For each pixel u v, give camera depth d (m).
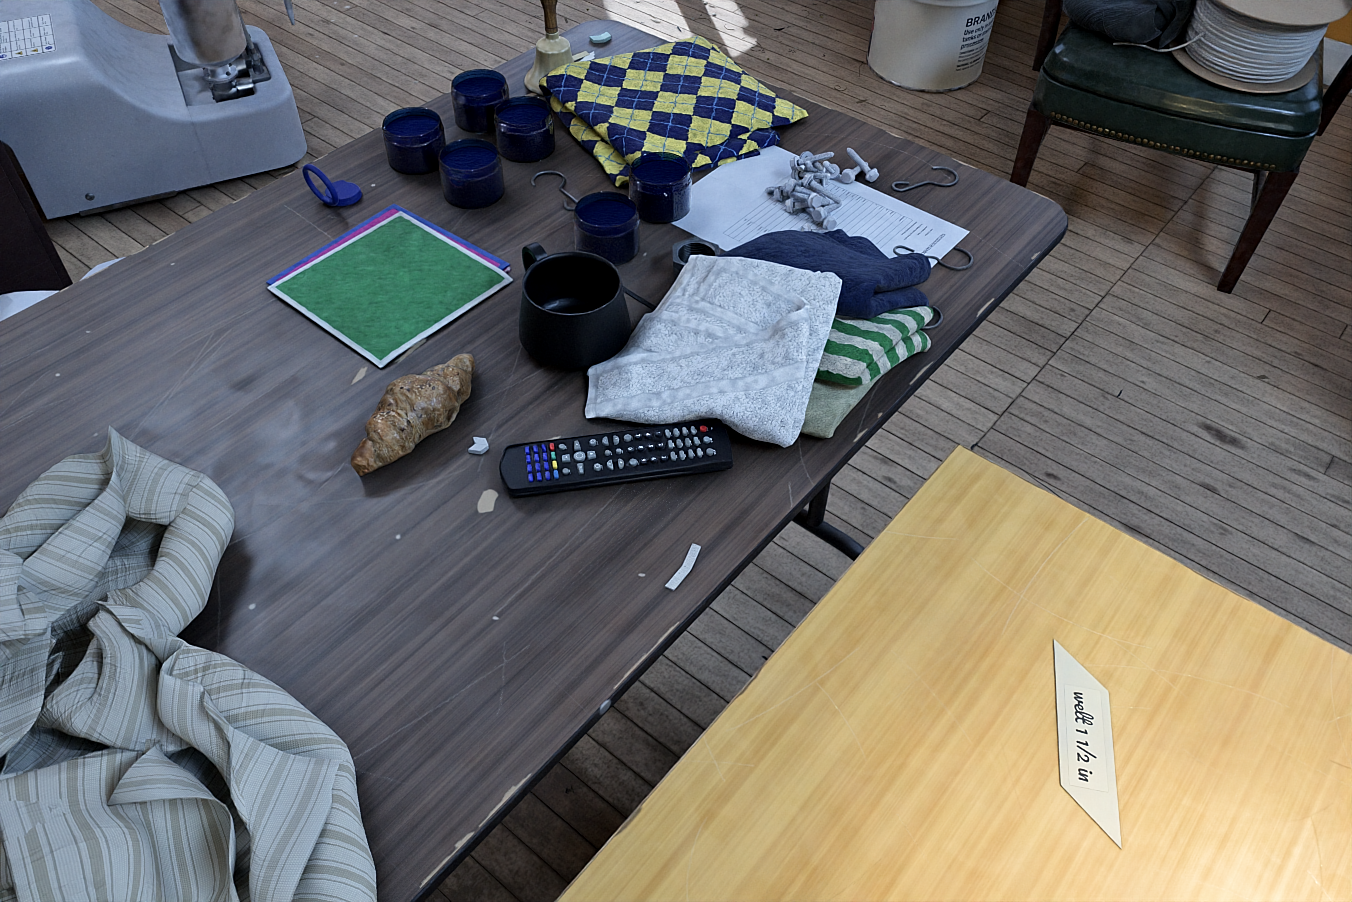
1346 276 2.356
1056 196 2.546
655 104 1.321
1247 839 0.709
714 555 0.892
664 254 1.169
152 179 2.408
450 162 1.211
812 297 0.983
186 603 0.804
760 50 3.009
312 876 0.666
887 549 0.868
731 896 0.678
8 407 0.993
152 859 0.672
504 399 1.012
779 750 0.747
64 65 2.197
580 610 0.852
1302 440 2.013
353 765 0.730
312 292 1.104
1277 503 1.906
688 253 1.147
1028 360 2.151
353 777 0.719
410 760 0.763
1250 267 2.372
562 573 0.877
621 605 0.856
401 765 0.761
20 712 0.727
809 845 0.701
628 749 1.563
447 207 1.221
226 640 0.828
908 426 2.019
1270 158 2.056
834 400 0.973
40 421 0.982
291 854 0.666
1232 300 2.292
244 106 2.400
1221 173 2.626
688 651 1.677
